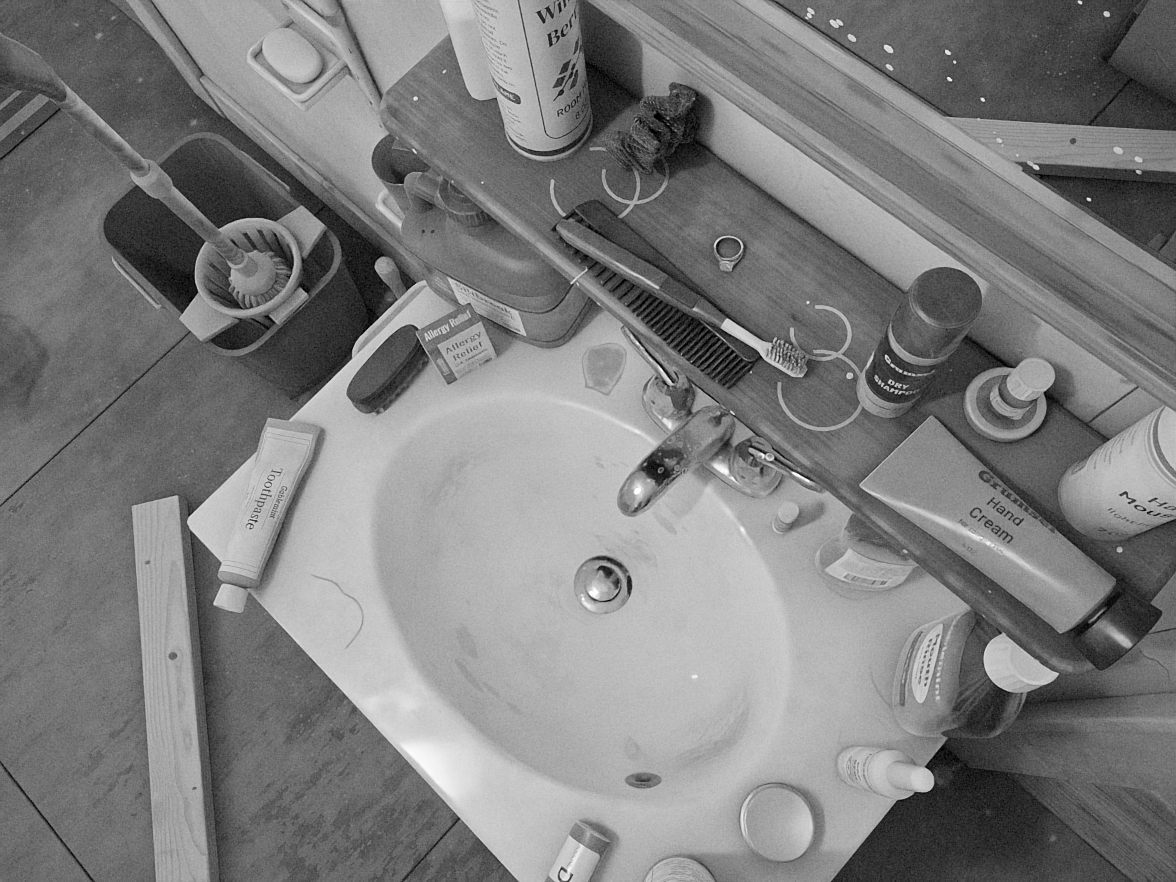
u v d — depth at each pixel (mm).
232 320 1542
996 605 539
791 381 589
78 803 1619
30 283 1932
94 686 1676
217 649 1675
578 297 893
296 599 885
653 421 904
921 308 455
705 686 922
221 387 1825
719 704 898
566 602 998
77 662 1691
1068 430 564
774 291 608
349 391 896
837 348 593
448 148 662
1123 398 528
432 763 831
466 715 849
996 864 1464
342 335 1745
